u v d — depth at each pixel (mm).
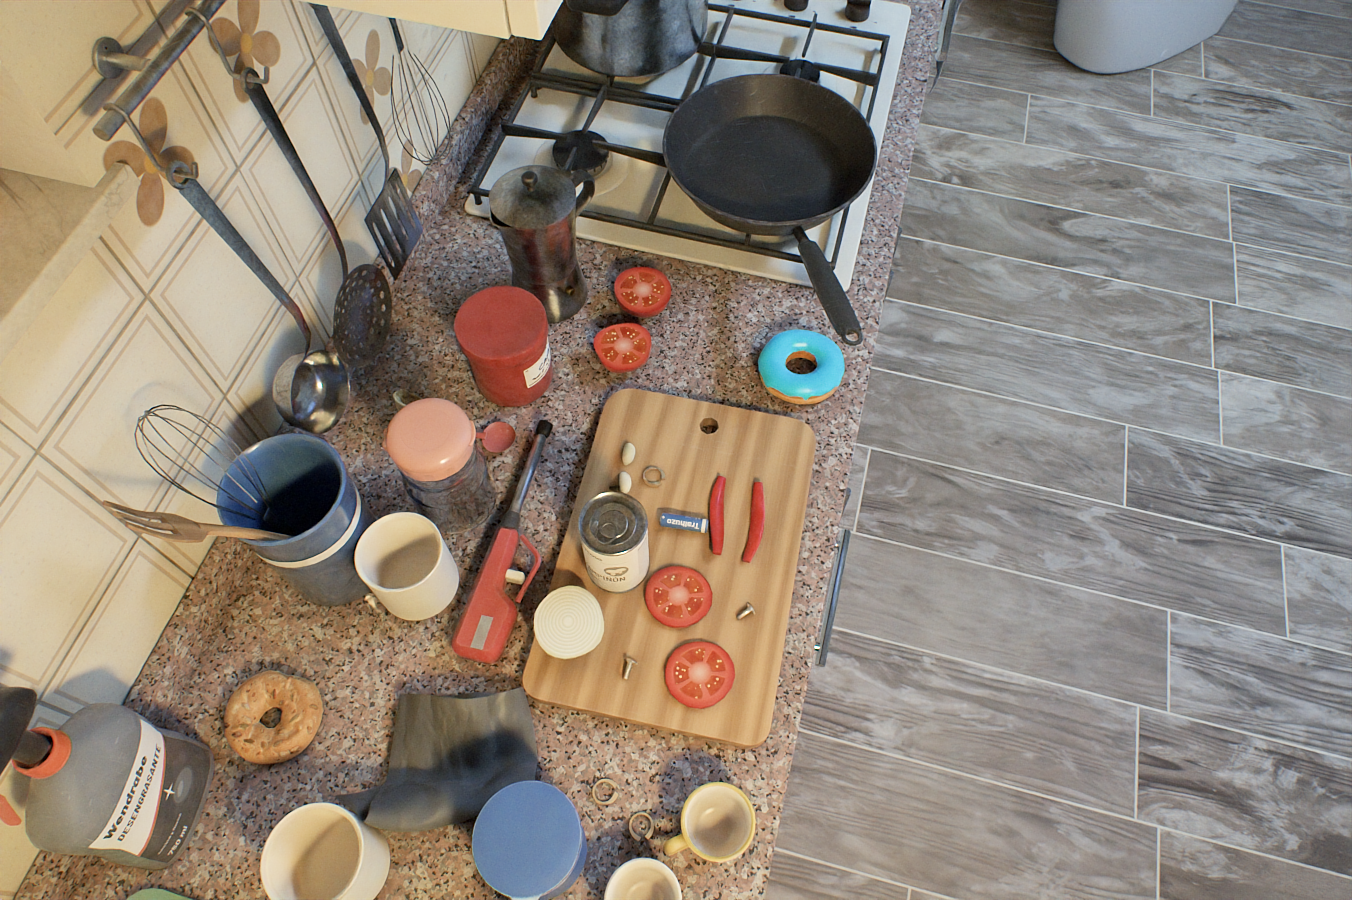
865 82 1270
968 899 1599
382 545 889
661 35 1196
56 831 656
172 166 643
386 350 1076
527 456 1007
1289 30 2822
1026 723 1753
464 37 1178
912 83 1324
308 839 784
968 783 1697
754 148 1176
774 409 1042
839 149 1174
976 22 2817
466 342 957
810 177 1151
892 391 2131
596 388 1053
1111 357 2187
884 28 1373
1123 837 1653
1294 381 2159
